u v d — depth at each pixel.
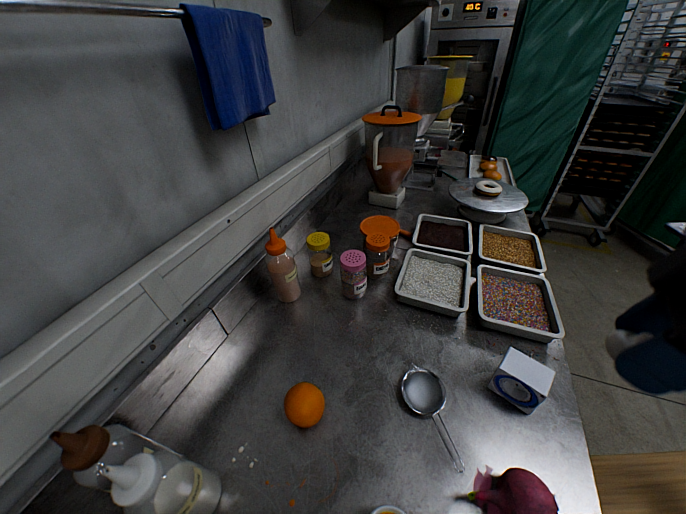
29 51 0.217
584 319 1.485
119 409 0.356
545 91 1.590
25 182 0.236
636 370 0.176
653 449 0.942
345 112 0.941
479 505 0.315
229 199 0.510
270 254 0.544
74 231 0.284
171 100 0.359
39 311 0.265
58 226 0.269
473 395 0.431
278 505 0.330
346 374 0.480
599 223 1.983
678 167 1.530
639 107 1.460
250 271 0.593
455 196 0.853
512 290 0.588
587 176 1.830
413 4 1.010
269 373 0.489
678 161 1.527
